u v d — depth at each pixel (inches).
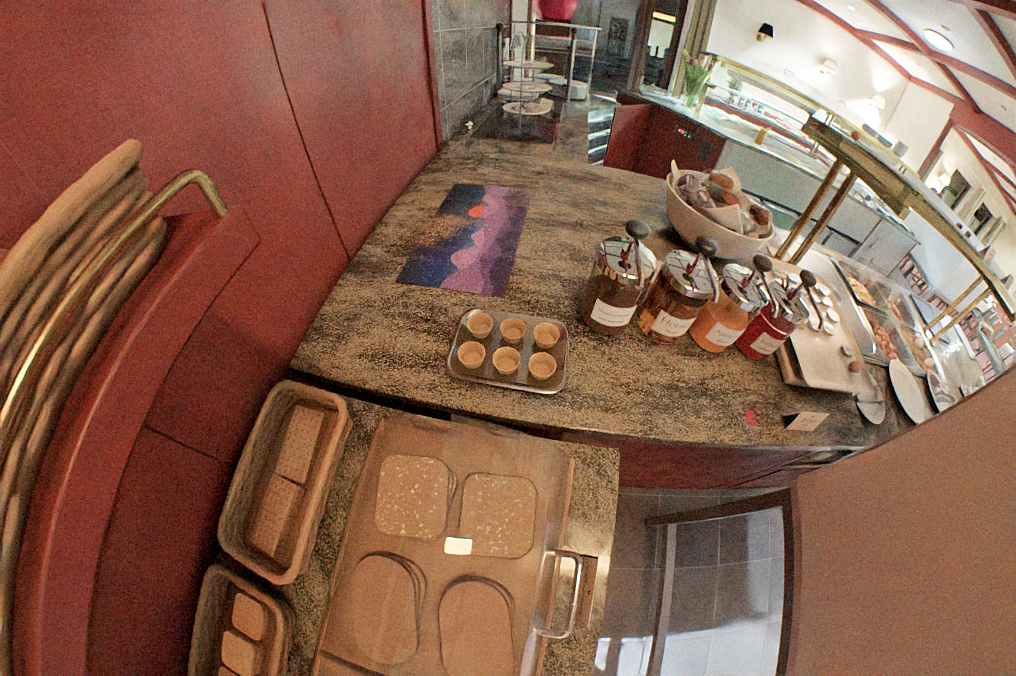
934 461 5.96
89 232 2.02
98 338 2.58
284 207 16.85
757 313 19.05
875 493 9.37
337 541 13.75
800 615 10.70
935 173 74.89
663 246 28.58
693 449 24.98
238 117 10.70
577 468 16.85
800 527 14.79
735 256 24.80
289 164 16.02
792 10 62.85
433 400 19.09
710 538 41.27
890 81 57.84
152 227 3.44
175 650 5.90
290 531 13.33
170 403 10.17
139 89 4.62
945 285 43.87
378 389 19.36
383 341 21.48
